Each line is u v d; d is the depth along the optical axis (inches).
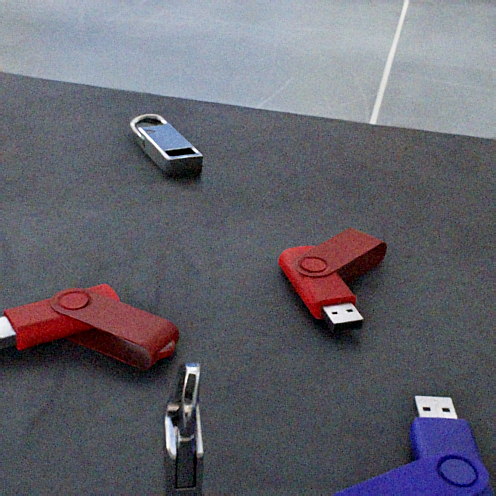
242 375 12.03
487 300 13.97
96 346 12.37
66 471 10.39
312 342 12.76
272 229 15.57
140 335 12.00
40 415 11.18
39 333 12.14
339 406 11.60
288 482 10.40
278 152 18.42
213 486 10.29
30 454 10.60
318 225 15.79
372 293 13.96
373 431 11.23
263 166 17.79
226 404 11.51
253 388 11.81
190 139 18.76
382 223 15.97
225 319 13.14
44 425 11.03
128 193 16.47
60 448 10.70
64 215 15.62
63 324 12.30
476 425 11.45
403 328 13.19
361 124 19.96
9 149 17.83
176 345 12.53
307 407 11.54
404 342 12.89
